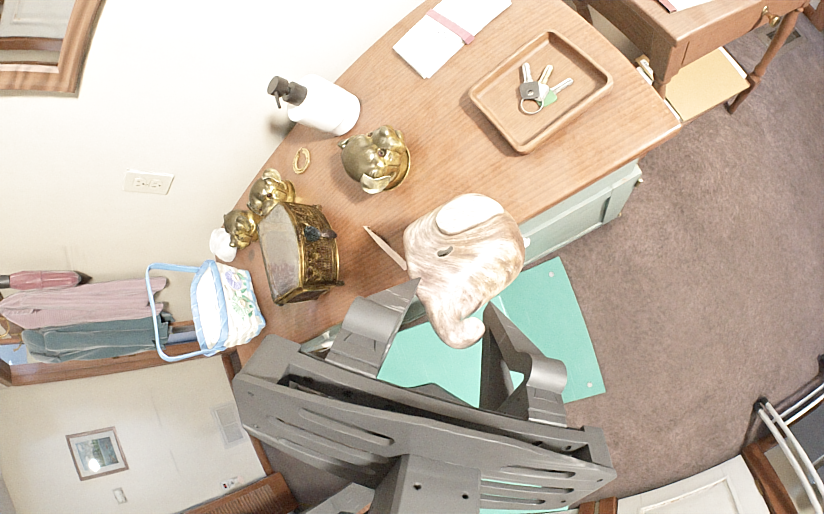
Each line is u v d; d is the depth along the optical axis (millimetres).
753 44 443
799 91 354
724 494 466
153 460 1531
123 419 1503
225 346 537
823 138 322
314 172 500
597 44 246
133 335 914
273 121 533
